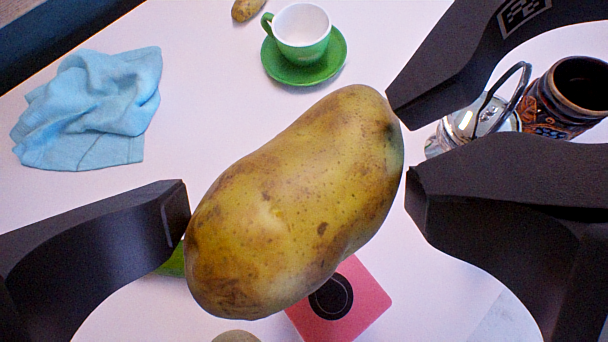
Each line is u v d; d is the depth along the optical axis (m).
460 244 0.084
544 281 0.063
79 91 0.485
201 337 0.351
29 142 0.443
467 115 0.329
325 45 0.438
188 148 0.449
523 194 0.063
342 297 0.192
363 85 0.117
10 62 0.551
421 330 0.339
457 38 0.081
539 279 0.065
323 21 0.455
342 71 0.484
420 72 0.086
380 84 0.470
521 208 0.069
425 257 0.368
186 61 0.514
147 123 0.462
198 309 0.363
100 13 0.611
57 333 0.064
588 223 0.058
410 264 0.366
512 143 0.067
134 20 0.561
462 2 0.083
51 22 0.556
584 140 0.412
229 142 0.448
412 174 0.100
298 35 0.491
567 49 0.472
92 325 0.364
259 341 0.318
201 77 0.499
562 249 0.058
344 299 0.192
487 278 0.355
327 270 0.091
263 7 0.552
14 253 0.058
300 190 0.089
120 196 0.090
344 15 0.531
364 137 0.098
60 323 0.065
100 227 0.075
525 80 0.263
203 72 0.502
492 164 0.068
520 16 0.081
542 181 0.062
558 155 0.061
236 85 0.488
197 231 0.089
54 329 0.063
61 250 0.067
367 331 0.342
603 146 0.057
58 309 0.065
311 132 0.104
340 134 0.099
